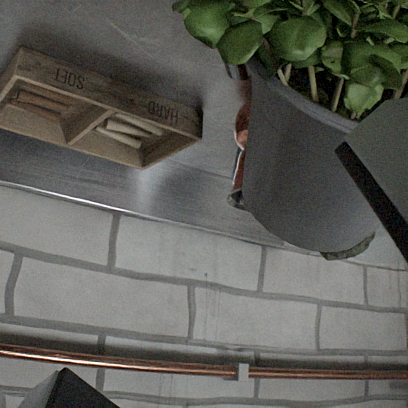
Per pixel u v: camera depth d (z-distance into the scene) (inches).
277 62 8.55
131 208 24.77
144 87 19.78
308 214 10.09
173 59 17.79
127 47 17.31
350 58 7.24
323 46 7.64
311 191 9.61
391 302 32.98
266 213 10.84
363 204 9.53
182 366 22.99
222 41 7.76
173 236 26.11
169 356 24.12
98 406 2.93
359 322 30.96
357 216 9.85
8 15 15.97
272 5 7.95
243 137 19.16
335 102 8.28
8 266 21.67
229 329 26.17
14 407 20.02
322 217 10.00
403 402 31.11
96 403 2.94
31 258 22.27
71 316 22.40
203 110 21.14
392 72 6.72
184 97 20.26
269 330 27.39
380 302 32.42
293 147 9.32
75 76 18.38
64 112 21.86
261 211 10.97
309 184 9.52
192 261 26.24
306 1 7.57
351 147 2.13
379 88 7.24
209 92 19.72
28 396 2.98
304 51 7.07
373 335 31.29
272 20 7.89
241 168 18.53
